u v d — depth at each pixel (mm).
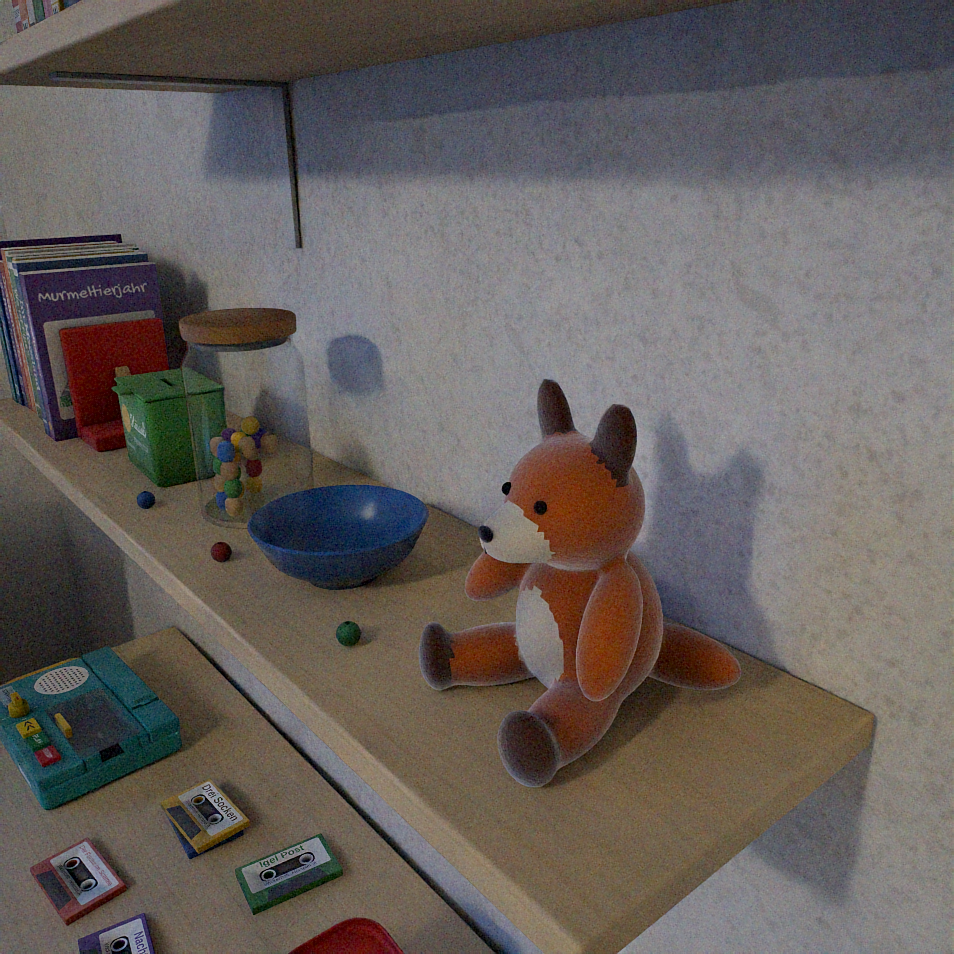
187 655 1357
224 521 732
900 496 427
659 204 499
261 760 1112
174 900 901
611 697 436
